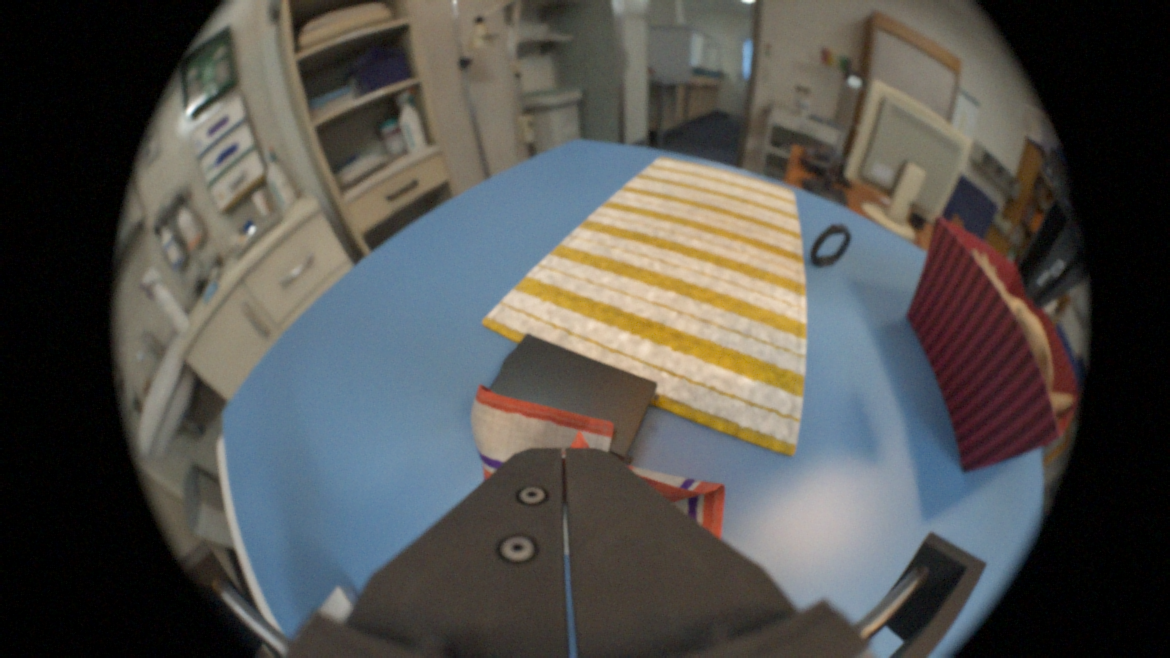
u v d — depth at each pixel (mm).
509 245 360
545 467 73
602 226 370
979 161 664
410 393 218
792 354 224
